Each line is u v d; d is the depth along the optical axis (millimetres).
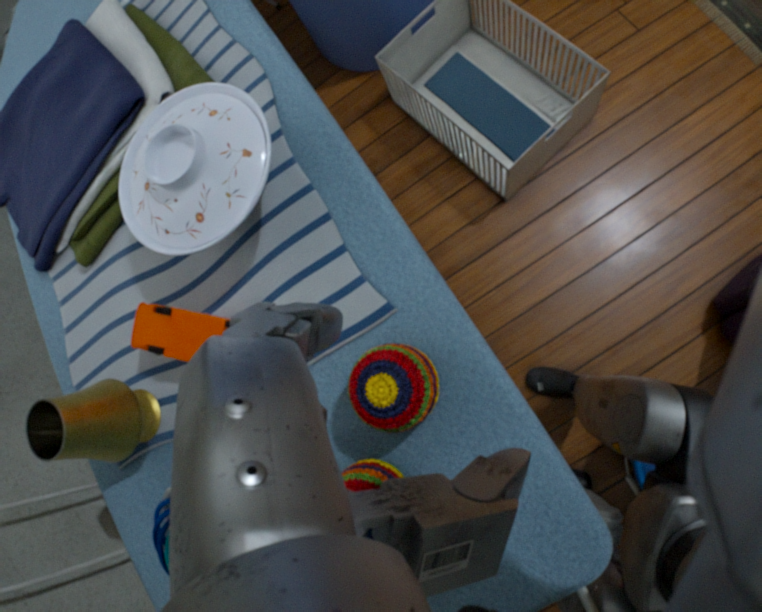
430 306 321
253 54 390
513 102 1213
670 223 1079
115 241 404
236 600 61
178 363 369
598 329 1096
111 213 393
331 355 335
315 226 350
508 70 1230
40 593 407
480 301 1178
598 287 1107
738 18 1074
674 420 418
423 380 270
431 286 322
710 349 1021
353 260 340
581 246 1129
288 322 169
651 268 1079
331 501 91
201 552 77
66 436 276
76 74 415
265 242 361
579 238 1133
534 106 1199
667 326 1054
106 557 455
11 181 448
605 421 505
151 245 317
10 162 445
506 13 1078
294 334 164
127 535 364
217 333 325
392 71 1086
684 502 358
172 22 422
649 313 1068
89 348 397
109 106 384
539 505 286
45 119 421
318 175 357
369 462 303
